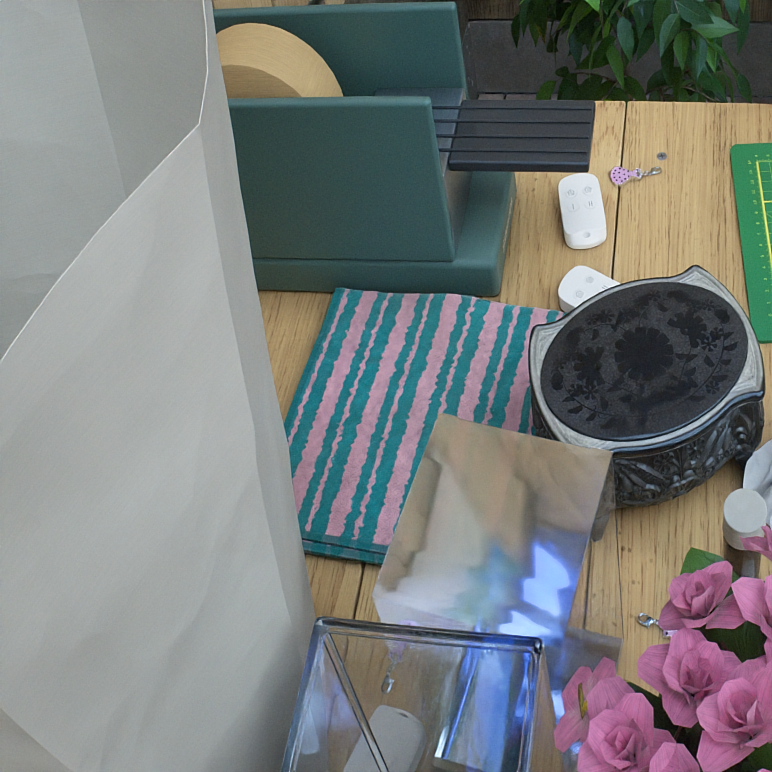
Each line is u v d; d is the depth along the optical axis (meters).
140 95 0.444
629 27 1.491
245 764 0.444
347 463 0.686
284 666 0.446
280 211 0.740
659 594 0.635
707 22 1.477
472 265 0.763
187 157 0.272
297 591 0.477
